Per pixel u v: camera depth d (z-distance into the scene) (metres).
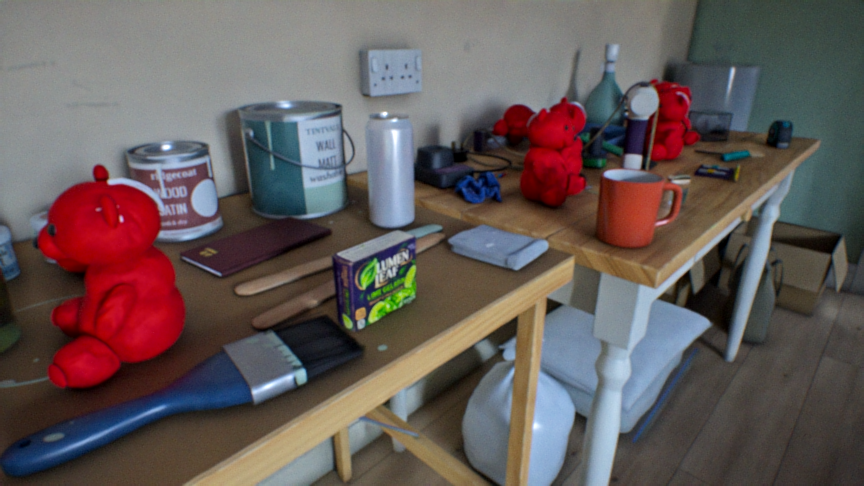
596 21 1.644
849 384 1.562
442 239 0.667
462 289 0.539
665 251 0.662
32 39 0.636
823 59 1.996
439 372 1.487
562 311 1.554
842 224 2.098
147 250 0.418
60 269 0.584
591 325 1.456
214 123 0.830
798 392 1.526
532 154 0.849
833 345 1.761
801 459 1.283
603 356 0.766
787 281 1.919
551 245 0.708
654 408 1.458
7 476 0.309
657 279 0.613
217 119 0.831
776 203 1.449
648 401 1.408
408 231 0.688
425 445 0.919
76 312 0.430
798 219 2.202
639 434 1.294
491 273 0.576
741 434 1.363
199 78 0.794
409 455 1.291
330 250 0.638
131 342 0.393
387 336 0.454
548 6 1.426
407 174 0.683
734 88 1.969
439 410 1.448
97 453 0.326
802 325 1.884
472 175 0.966
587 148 1.175
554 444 1.159
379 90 1.020
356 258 0.442
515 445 0.738
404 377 0.435
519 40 1.370
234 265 0.577
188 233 0.664
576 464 1.265
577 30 1.573
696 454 1.297
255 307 0.502
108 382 0.393
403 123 0.658
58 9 0.647
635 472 1.243
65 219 0.359
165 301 0.416
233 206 0.805
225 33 0.804
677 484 1.210
